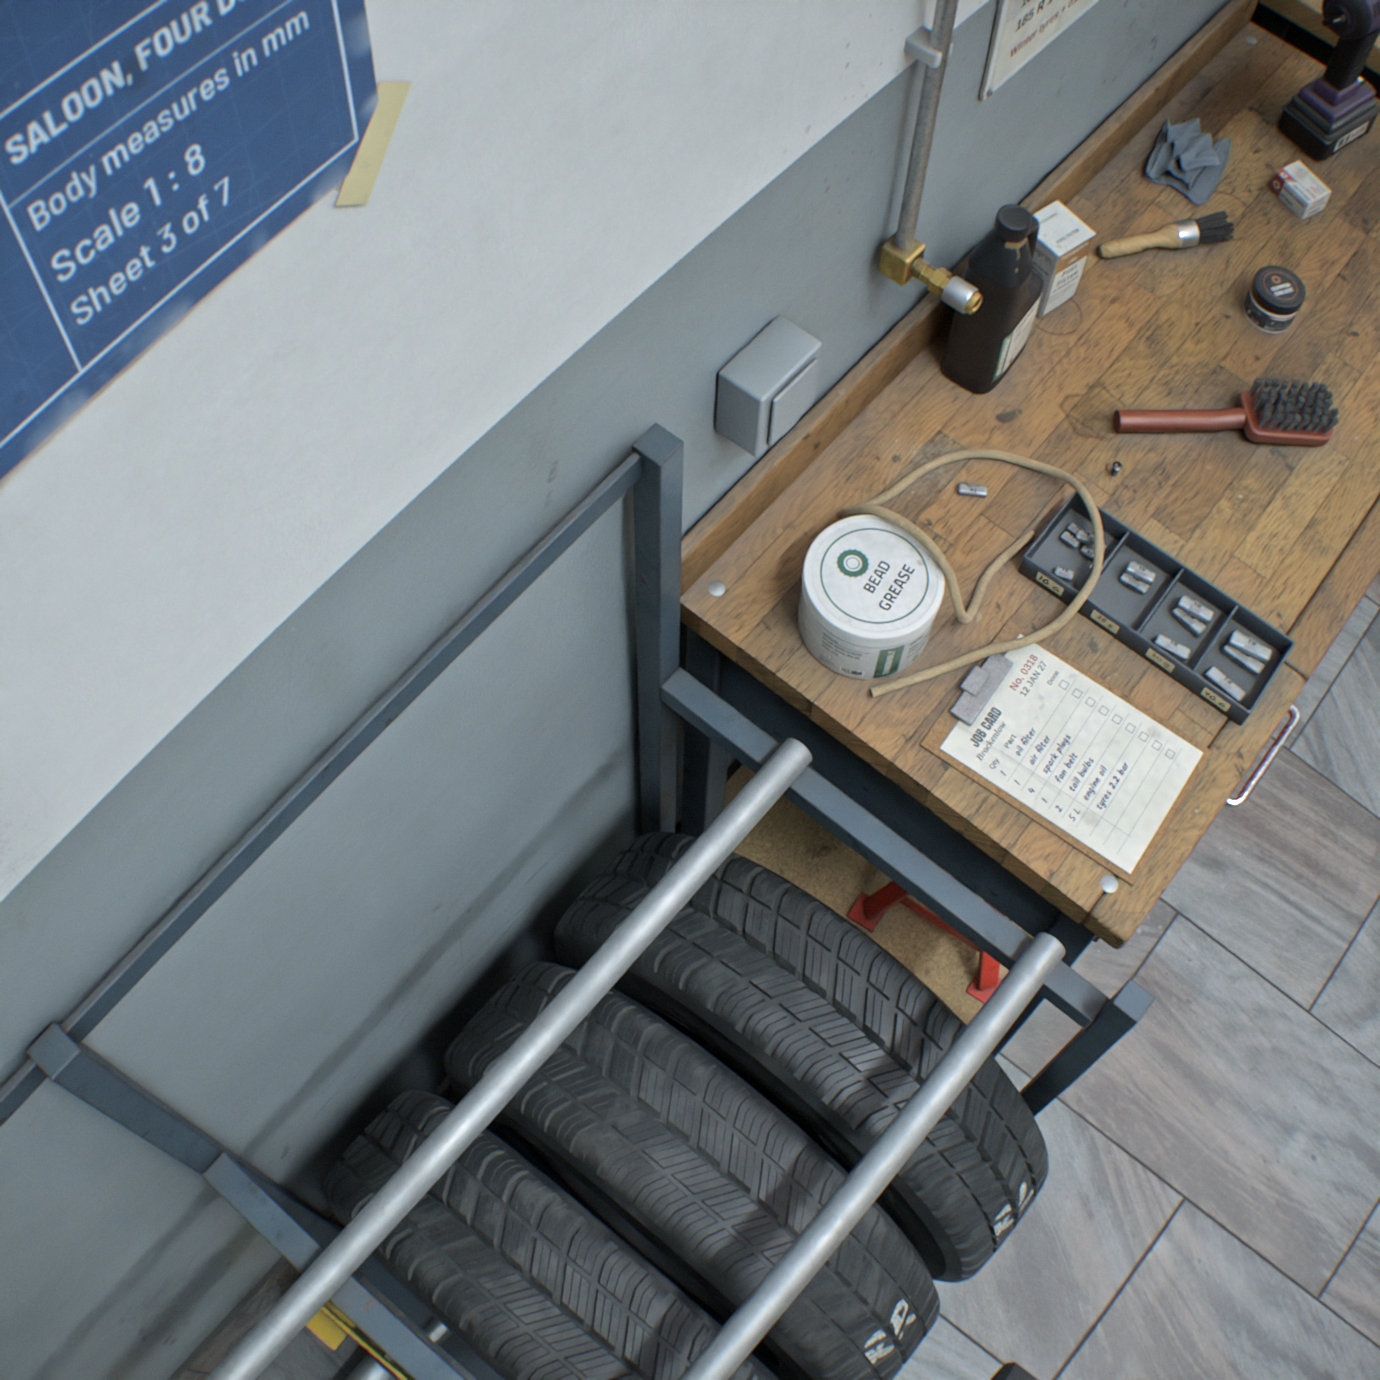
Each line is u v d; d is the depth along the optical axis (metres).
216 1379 1.228
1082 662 1.495
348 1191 1.545
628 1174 1.450
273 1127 1.559
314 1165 1.753
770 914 1.574
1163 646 1.490
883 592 1.425
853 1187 1.314
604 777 1.745
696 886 1.438
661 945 1.583
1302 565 1.549
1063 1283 2.046
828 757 1.605
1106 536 1.554
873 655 1.436
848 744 1.487
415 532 1.060
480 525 1.132
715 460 1.428
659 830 1.898
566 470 1.191
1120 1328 2.018
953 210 1.523
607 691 1.578
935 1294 1.578
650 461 1.217
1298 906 2.285
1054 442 1.606
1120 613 1.516
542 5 0.799
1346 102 1.755
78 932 1.004
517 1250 1.413
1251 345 1.672
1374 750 2.400
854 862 2.080
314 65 0.683
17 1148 1.110
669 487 1.254
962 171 1.474
